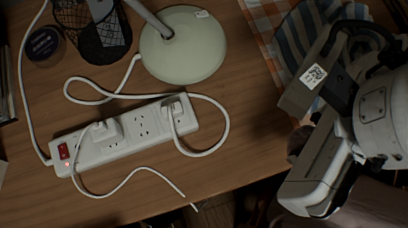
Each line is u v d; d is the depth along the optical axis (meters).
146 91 0.541
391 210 0.419
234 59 0.556
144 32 0.537
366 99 0.245
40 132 0.522
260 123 0.525
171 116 0.431
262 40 0.565
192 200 0.494
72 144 0.484
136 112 0.497
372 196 0.470
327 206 0.266
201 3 0.587
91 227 0.481
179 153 0.513
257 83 0.544
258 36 0.567
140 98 0.531
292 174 0.333
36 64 0.535
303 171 0.317
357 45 0.545
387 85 0.225
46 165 0.489
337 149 0.287
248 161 0.509
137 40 0.566
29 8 0.591
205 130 0.523
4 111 0.498
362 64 0.346
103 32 0.527
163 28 0.476
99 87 0.543
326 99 0.282
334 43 0.274
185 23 0.523
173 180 0.501
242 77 0.547
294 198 0.298
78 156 0.479
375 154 0.244
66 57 0.559
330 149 0.297
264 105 0.533
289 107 0.268
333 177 0.278
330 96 0.274
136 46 0.563
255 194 1.235
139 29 0.573
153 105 0.500
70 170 0.475
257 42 0.564
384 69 0.250
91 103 0.530
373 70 0.258
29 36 0.539
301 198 0.289
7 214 0.484
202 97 0.532
